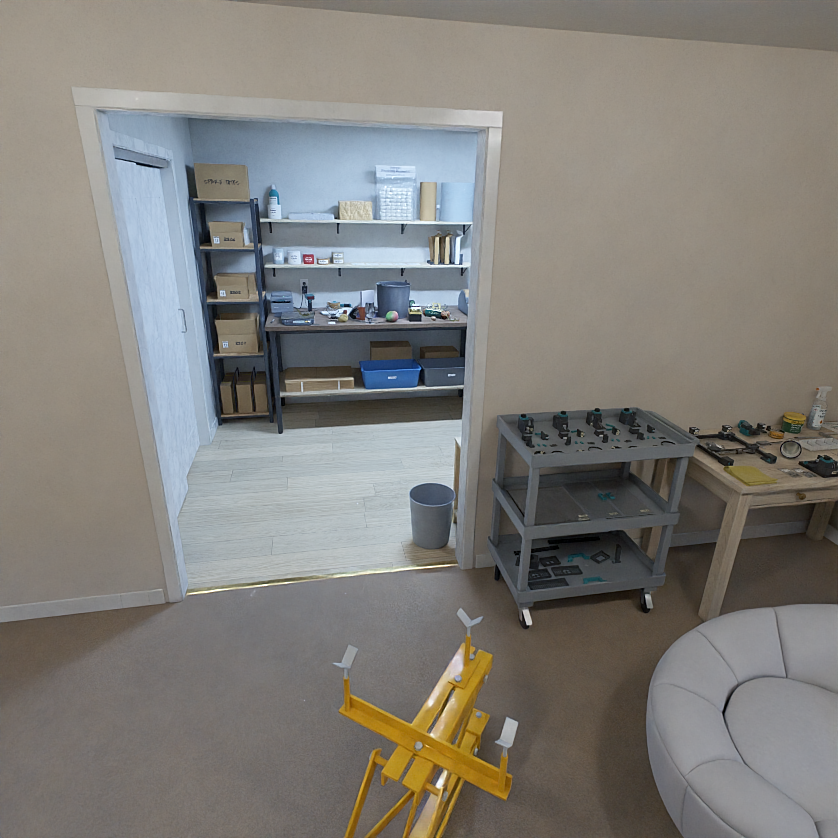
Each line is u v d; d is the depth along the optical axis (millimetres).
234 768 1904
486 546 2925
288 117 2008
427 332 5241
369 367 4819
